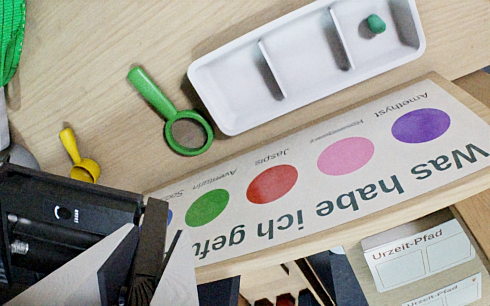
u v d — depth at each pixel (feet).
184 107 1.466
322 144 1.251
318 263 2.658
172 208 1.416
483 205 0.877
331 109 1.440
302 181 1.114
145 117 1.503
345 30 1.229
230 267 0.935
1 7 0.997
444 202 0.763
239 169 1.416
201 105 1.458
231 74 1.360
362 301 6.453
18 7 1.102
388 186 0.881
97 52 1.322
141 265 0.286
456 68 1.284
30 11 1.201
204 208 1.282
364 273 1.318
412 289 1.398
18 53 1.289
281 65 1.329
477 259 1.275
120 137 1.572
